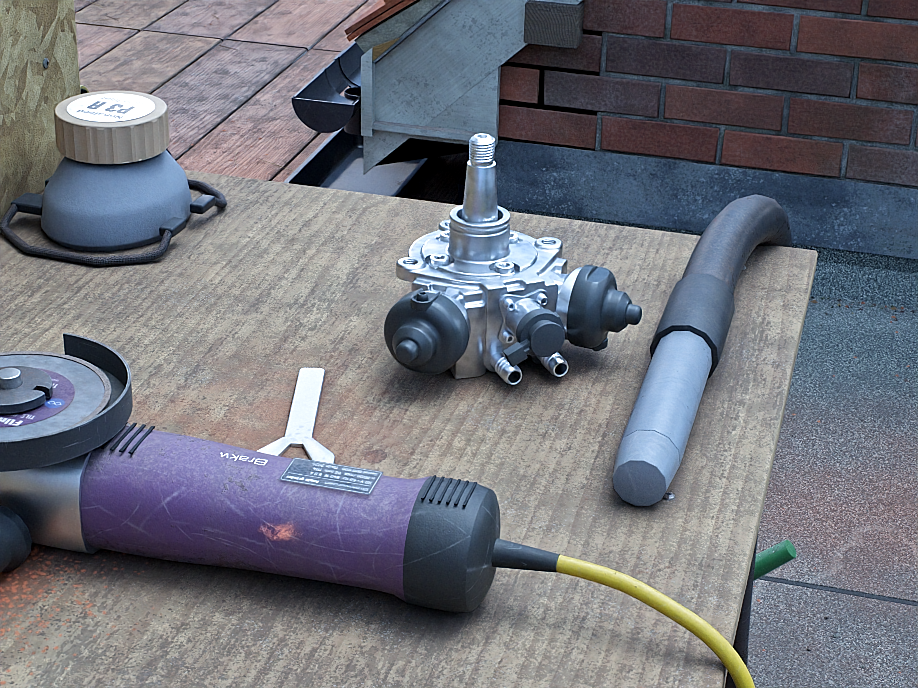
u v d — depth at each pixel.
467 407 1.114
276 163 3.718
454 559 0.878
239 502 0.906
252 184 1.447
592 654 0.886
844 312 3.141
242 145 3.810
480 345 1.142
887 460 2.668
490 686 0.860
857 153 3.120
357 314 1.231
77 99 1.343
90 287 1.259
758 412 1.120
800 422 2.768
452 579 0.881
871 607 2.322
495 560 0.900
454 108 3.261
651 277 1.303
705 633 0.875
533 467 1.050
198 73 4.247
